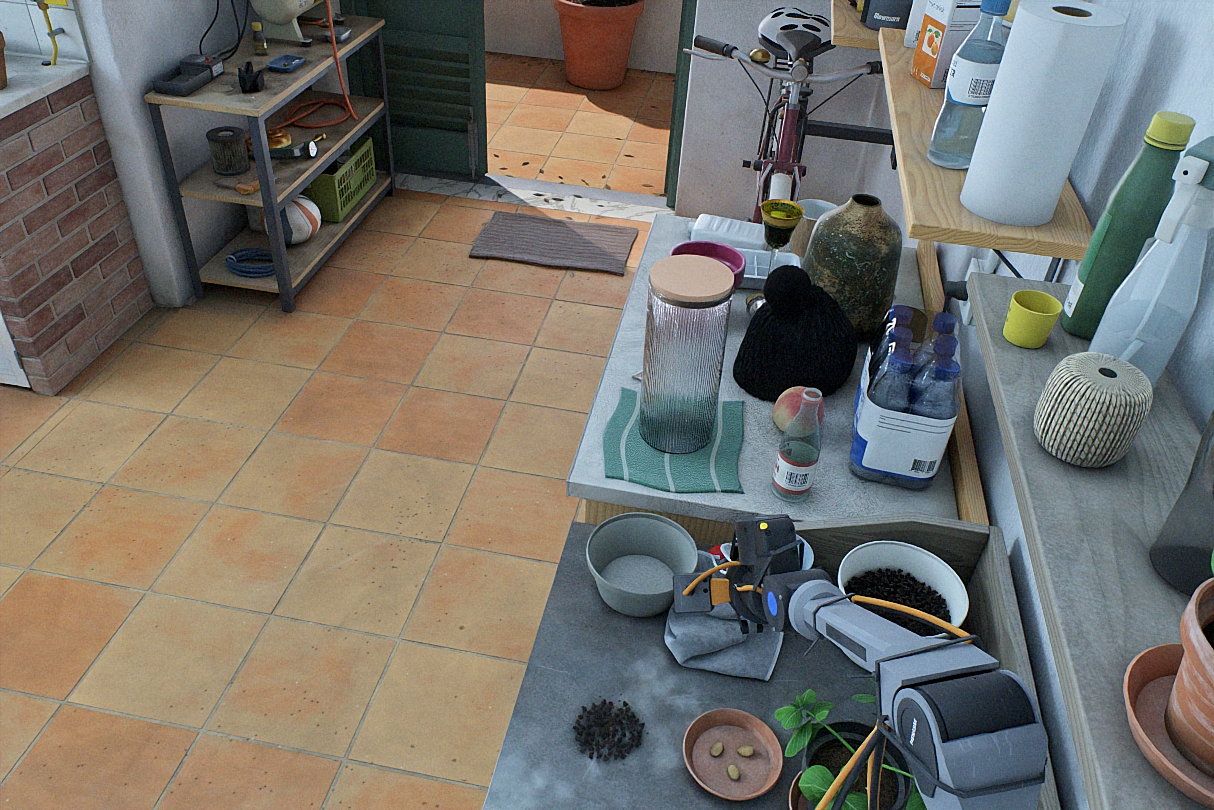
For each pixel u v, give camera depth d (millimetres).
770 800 1056
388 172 4098
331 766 1982
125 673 2132
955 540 1256
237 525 2514
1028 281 990
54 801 1887
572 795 1046
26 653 2158
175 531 2484
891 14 1930
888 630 768
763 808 1047
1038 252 1101
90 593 2305
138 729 2023
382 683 2150
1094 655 600
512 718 1119
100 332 3064
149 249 3202
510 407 2989
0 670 2118
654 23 5514
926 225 1107
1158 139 807
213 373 3038
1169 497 727
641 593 1195
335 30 3492
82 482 2608
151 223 3137
